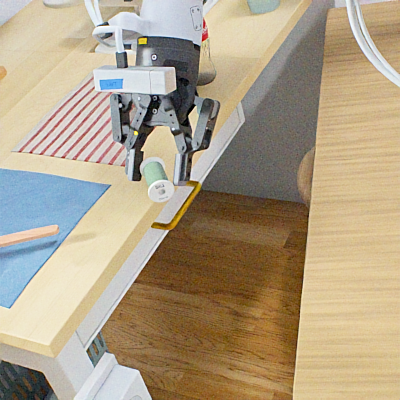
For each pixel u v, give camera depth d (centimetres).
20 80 137.8
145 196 101.7
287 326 174.7
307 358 90.4
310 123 185.7
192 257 200.4
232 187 215.5
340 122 126.2
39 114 126.2
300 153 193.8
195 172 115.6
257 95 187.3
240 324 178.5
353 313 94.1
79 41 145.0
